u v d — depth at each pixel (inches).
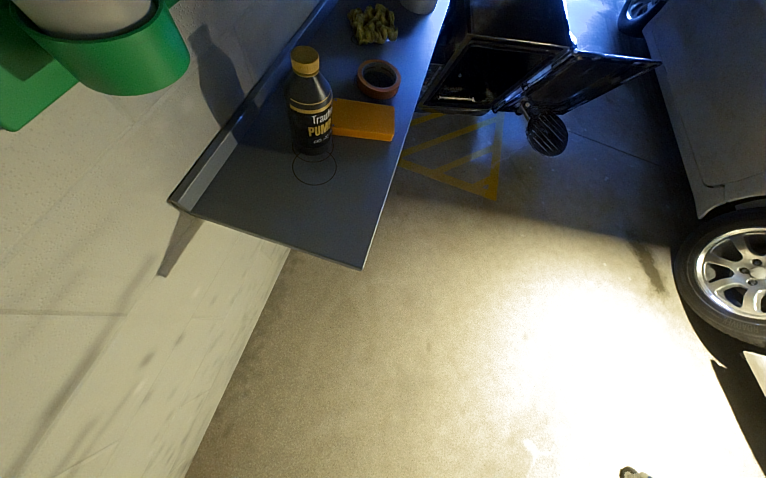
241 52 16.97
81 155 10.09
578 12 112.63
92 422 15.35
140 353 17.41
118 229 12.70
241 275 29.83
